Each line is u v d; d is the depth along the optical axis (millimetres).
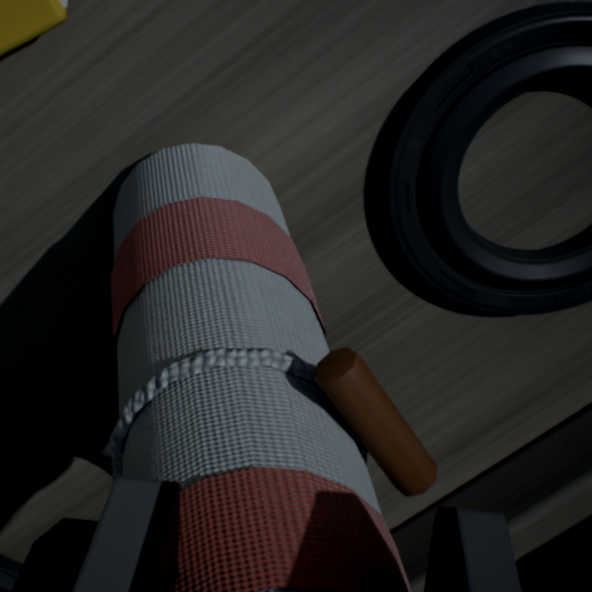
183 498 137
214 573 124
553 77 222
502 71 220
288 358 159
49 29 201
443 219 234
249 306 171
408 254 240
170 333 168
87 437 255
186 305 172
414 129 225
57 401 251
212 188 206
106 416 253
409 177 230
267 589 122
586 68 220
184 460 144
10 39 200
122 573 104
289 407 151
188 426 148
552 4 219
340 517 134
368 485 151
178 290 176
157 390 158
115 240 216
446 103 222
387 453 156
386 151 232
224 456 141
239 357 157
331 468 144
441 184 230
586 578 1027
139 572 104
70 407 251
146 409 158
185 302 173
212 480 137
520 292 250
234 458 141
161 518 113
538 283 246
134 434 158
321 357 172
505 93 221
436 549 118
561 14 216
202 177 209
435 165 228
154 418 155
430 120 224
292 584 122
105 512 113
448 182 231
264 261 186
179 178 210
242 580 123
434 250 242
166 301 176
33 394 253
